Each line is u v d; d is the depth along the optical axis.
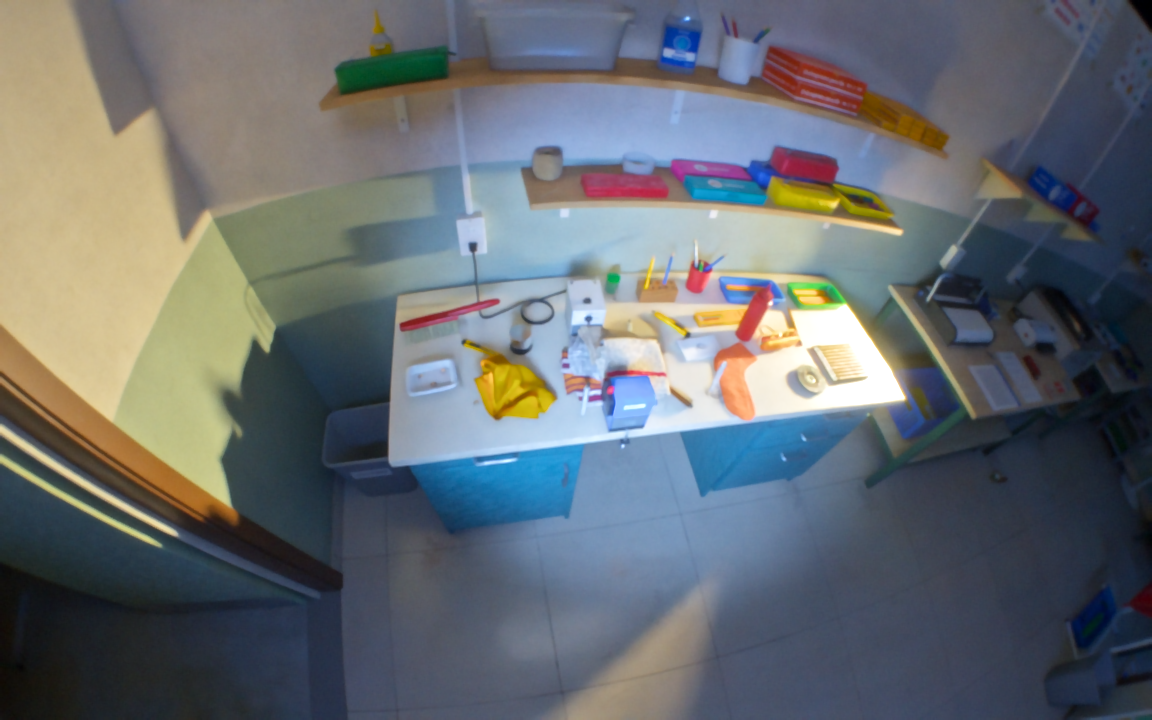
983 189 0.952
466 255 1.169
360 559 1.595
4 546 0.597
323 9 0.511
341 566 1.566
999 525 1.707
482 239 1.087
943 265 1.318
